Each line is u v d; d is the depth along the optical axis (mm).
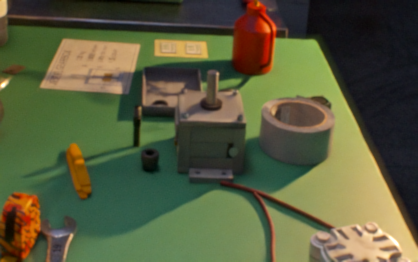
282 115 1160
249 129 1176
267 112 1119
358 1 4737
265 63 1331
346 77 3686
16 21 1545
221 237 924
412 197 2765
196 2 1691
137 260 874
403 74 3763
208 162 1044
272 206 991
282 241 925
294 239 930
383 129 3226
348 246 702
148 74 1322
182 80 1312
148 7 1641
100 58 1378
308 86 1332
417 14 4584
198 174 1032
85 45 1427
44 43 1425
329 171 1079
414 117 3346
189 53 1423
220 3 1696
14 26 1490
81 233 913
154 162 1039
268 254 900
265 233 937
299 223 961
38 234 899
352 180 1062
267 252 904
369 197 1026
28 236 865
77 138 1115
